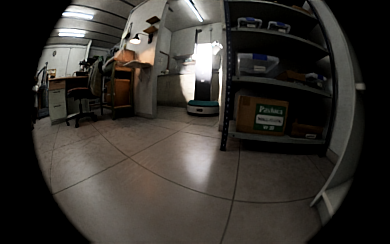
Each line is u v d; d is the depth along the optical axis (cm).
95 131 74.9
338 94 27.2
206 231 17.4
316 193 15.4
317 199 10.5
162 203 27.2
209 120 155.2
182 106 279.2
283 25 39.8
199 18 224.5
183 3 162.2
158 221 19.2
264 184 35.1
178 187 36.7
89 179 23.3
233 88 97.1
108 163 40.2
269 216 18.2
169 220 20.6
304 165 38.5
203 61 174.4
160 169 46.9
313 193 16.7
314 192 16.8
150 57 131.2
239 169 49.0
